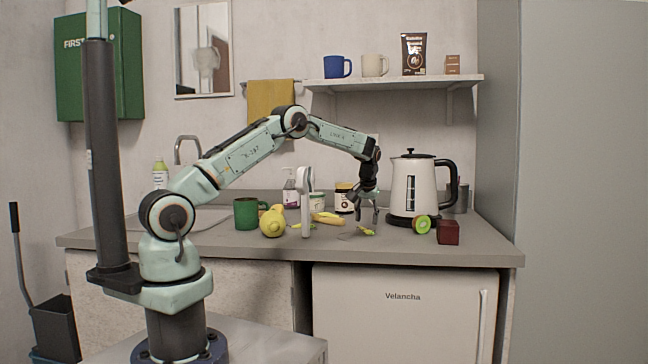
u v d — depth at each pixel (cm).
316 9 143.3
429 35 137.8
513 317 98.1
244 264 98.4
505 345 91.4
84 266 107.6
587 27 85.3
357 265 97.2
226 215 143.4
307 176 99.8
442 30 136.8
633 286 91.5
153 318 58.1
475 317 91.8
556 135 90.2
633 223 89.5
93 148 57.1
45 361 130.2
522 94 90.3
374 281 94.8
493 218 114.9
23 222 144.3
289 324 98.6
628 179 88.4
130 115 151.5
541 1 86.4
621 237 90.5
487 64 121.0
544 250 94.4
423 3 136.5
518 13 89.5
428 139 143.1
